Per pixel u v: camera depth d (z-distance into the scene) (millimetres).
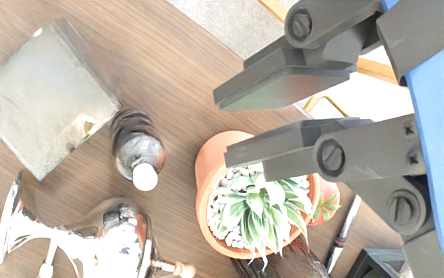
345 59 94
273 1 750
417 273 69
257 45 915
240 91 110
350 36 90
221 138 319
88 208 324
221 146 298
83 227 267
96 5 267
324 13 79
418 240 69
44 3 252
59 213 316
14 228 233
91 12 268
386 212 74
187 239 370
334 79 105
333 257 439
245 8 871
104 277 243
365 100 1088
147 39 290
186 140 332
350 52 93
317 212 357
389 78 620
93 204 324
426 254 67
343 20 75
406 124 63
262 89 103
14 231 233
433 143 52
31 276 328
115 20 276
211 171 264
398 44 56
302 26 88
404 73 56
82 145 303
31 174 295
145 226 273
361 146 74
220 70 320
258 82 102
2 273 316
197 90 319
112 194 327
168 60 302
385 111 1133
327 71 100
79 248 258
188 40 301
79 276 257
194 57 308
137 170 221
